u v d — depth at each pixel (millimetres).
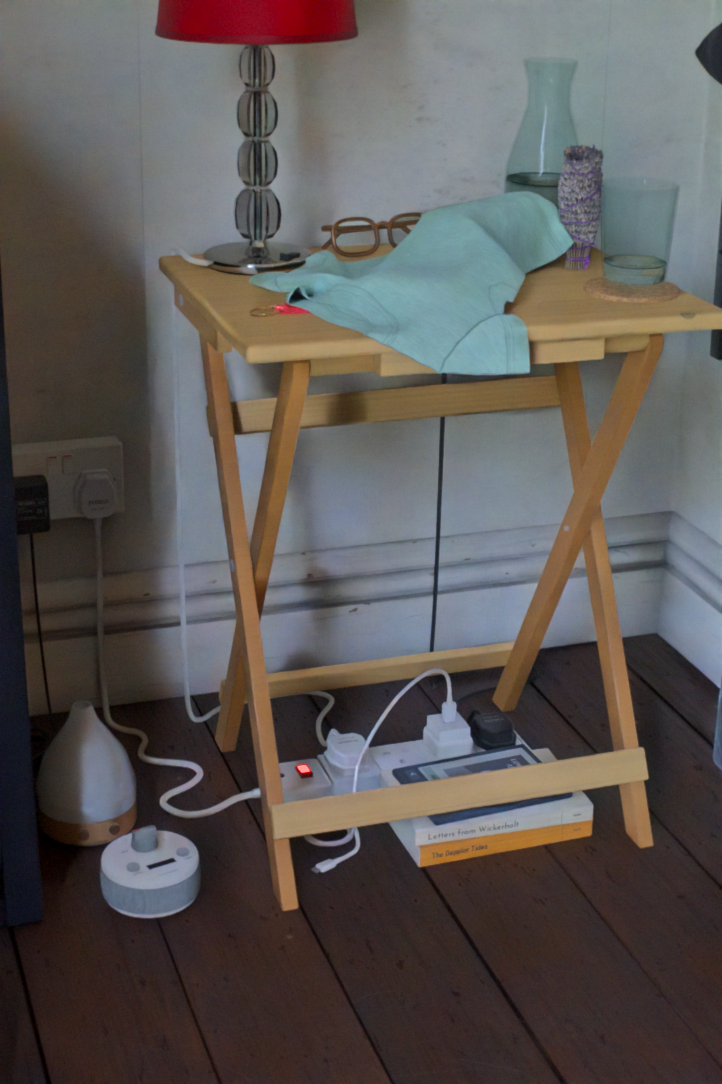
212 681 2097
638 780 1785
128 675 2058
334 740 1883
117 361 1938
